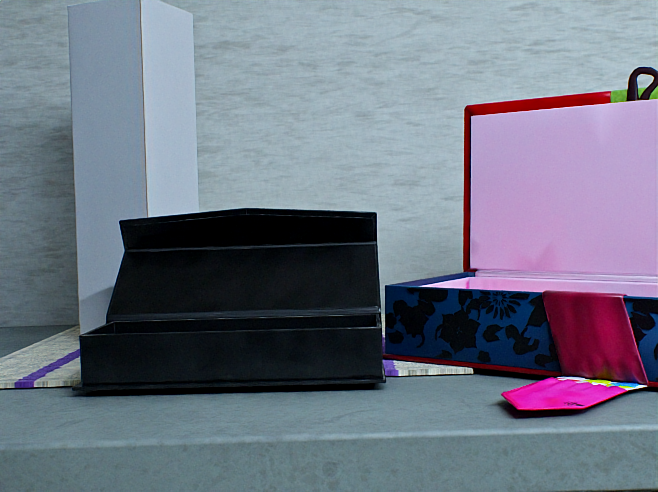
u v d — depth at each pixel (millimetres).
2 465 350
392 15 756
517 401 374
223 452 349
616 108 540
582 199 554
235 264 527
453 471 349
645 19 754
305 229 532
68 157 764
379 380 430
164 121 599
